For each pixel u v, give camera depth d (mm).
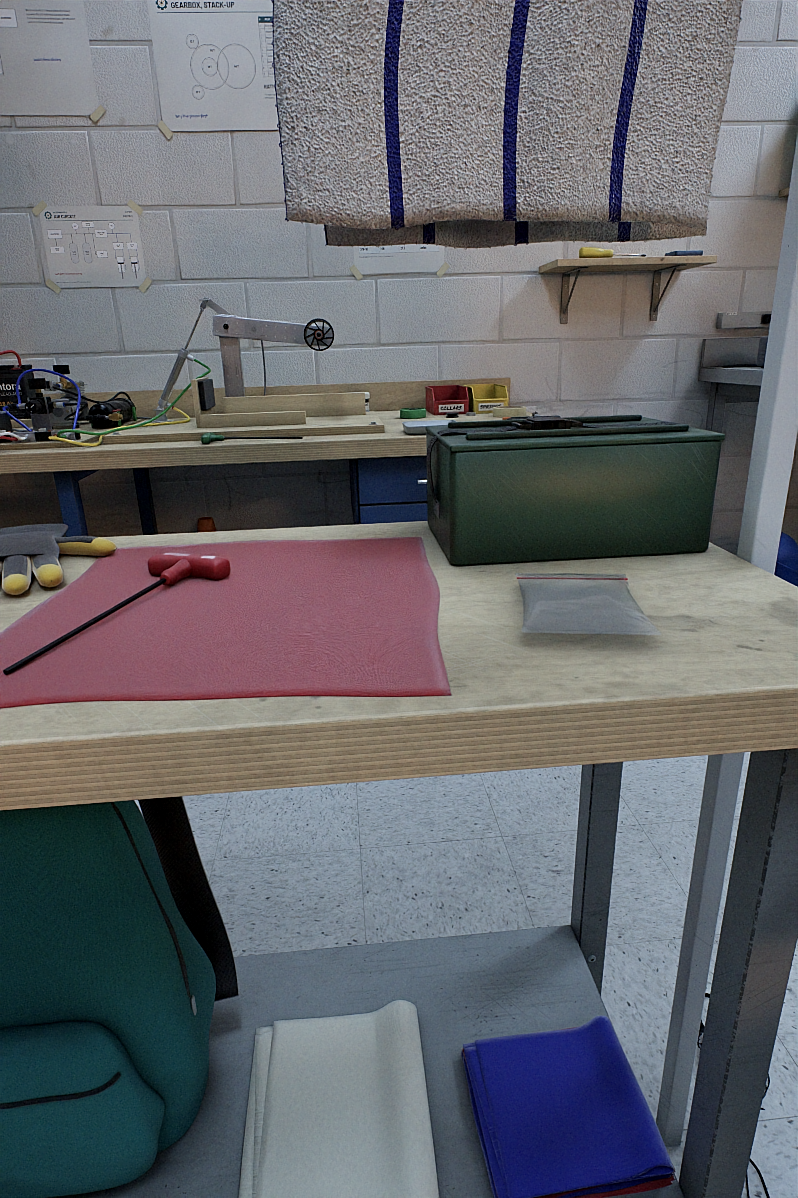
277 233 2094
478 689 413
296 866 1423
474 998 897
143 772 385
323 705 400
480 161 490
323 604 556
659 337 2300
